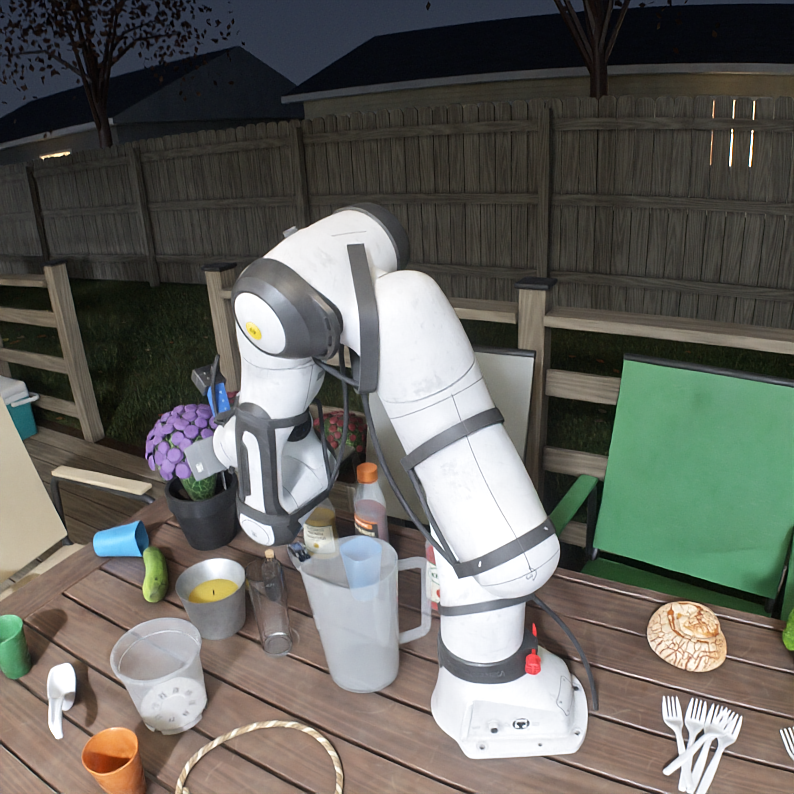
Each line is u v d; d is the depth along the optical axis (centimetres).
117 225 790.2
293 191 635.3
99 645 101.0
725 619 98.5
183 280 764.5
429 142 544.4
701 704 82.6
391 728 84.0
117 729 74.9
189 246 738.2
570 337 480.8
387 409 64.8
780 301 449.1
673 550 156.0
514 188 523.0
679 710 81.6
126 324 610.4
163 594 109.6
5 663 91.3
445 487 64.9
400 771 77.5
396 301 58.0
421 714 86.0
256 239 683.0
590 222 501.9
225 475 130.7
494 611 73.8
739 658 89.5
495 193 528.8
